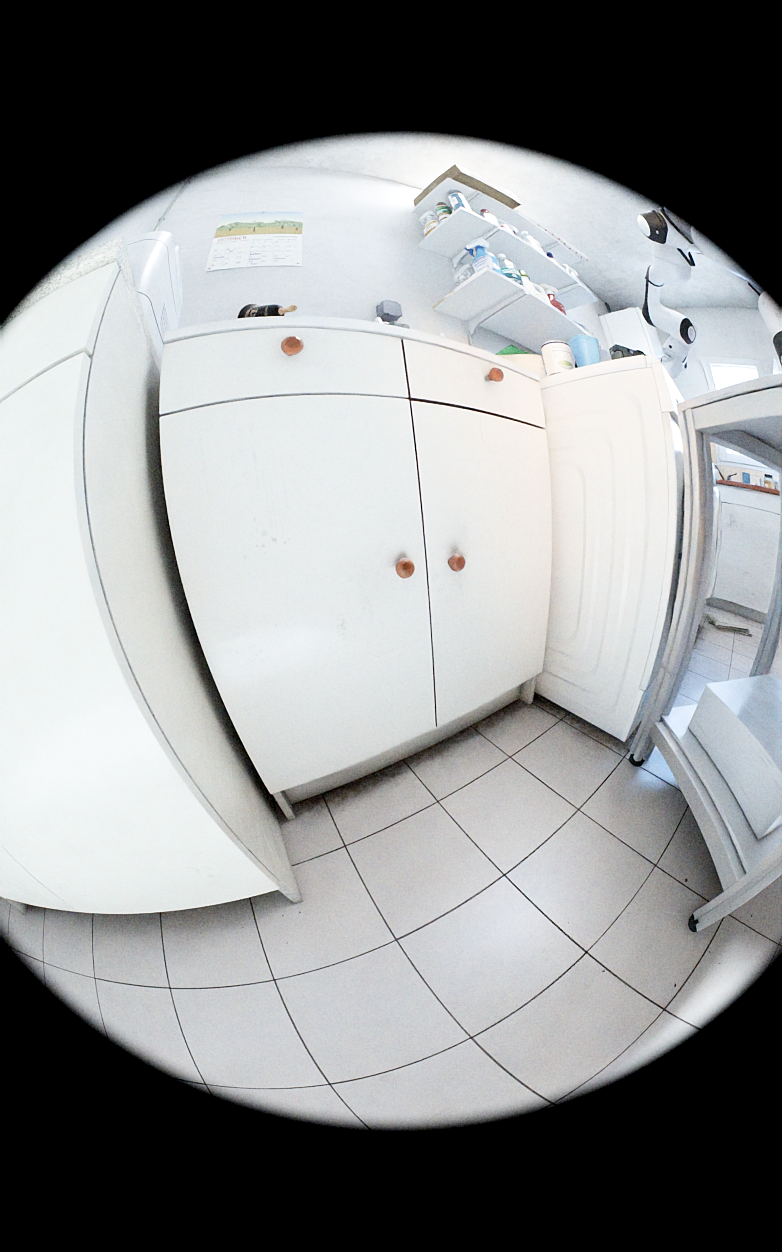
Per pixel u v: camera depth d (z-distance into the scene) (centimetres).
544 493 54.2
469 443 42.5
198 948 21.2
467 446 42.5
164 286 12.7
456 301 55.1
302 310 47.6
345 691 45.5
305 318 24.1
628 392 31.7
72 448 8.6
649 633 45.2
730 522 92.2
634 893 24.5
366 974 22.2
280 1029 11.2
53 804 11.7
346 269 44.7
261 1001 15.3
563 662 68.0
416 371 34.3
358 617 42.8
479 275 40.4
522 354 51.0
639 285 55.4
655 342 82.5
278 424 29.3
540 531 56.5
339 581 39.8
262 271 35.2
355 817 50.8
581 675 63.3
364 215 31.1
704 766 28.5
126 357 11.9
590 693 61.9
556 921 25.7
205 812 20.5
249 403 26.6
